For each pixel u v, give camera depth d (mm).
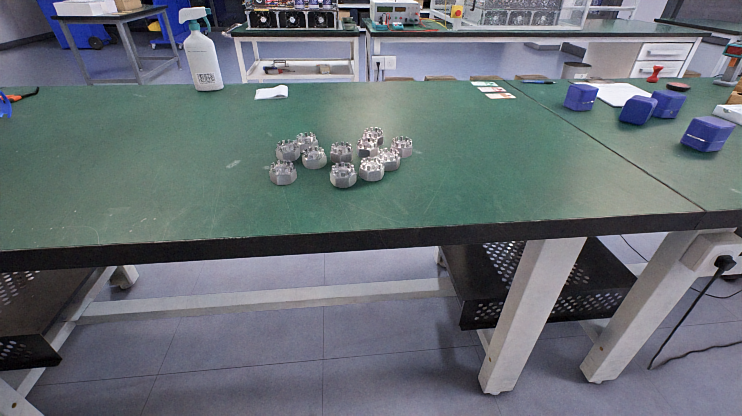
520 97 1168
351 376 1174
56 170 708
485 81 1330
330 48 5929
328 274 1563
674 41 2612
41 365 980
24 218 574
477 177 712
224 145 819
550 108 1079
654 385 1165
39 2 5095
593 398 1126
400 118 986
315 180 691
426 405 1100
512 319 891
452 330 1330
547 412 1088
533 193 664
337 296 1207
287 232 555
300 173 714
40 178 681
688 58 2697
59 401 1091
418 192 660
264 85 1237
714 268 787
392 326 1341
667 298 909
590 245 1262
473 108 1067
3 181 669
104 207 603
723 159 800
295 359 1222
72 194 635
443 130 917
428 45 6313
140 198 628
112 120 938
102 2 3305
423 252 1694
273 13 2304
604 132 924
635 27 2744
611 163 774
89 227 557
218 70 1154
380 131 834
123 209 599
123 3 3530
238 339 1283
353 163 754
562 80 1361
